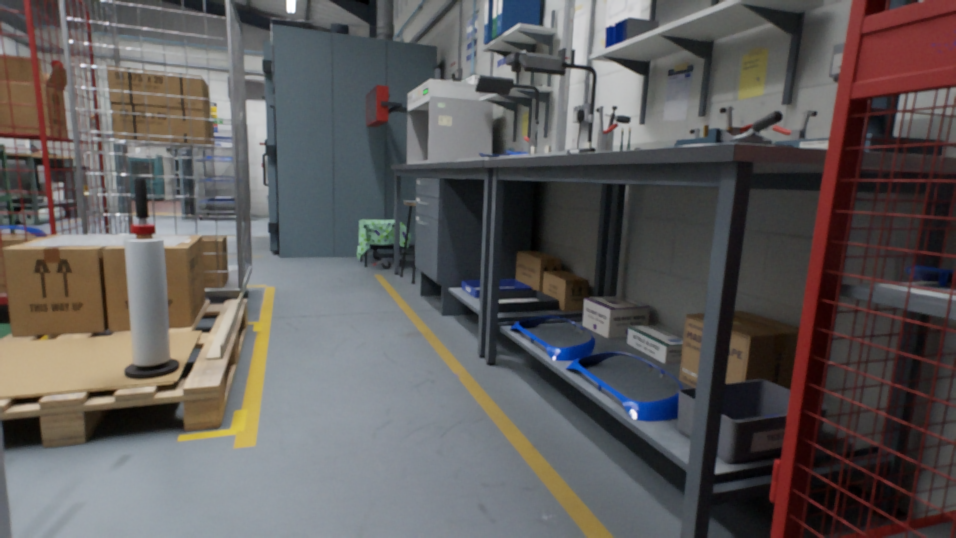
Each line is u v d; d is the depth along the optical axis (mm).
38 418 1714
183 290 2211
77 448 1542
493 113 4072
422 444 1625
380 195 5230
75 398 1539
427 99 3594
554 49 3129
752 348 1511
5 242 2578
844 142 854
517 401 1968
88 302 2106
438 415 1826
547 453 1602
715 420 1110
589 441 1688
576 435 1724
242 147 3210
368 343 2574
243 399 1897
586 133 2809
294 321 2904
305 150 4928
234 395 1928
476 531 1238
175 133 2702
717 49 1954
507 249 3201
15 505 1286
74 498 1316
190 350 1940
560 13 3054
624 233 2506
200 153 8915
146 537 1185
